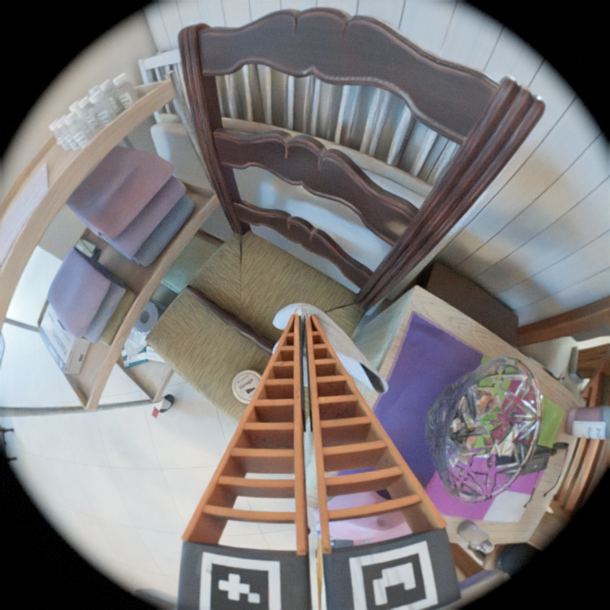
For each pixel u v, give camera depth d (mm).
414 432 322
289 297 533
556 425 300
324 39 132
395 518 199
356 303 526
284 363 86
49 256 1101
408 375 350
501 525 238
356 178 268
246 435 64
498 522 242
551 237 442
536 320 764
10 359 829
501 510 253
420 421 327
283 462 57
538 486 257
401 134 412
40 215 162
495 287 804
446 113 139
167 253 491
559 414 308
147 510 683
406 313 381
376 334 524
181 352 489
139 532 622
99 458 741
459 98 120
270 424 63
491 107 102
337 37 126
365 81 158
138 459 772
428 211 225
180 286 769
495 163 138
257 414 73
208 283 538
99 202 346
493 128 118
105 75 319
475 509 264
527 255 566
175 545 627
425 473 299
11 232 173
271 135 277
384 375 351
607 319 373
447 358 357
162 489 736
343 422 63
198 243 820
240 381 451
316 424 63
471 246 719
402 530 257
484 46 170
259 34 142
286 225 462
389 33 102
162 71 482
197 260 797
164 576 520
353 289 869
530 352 940
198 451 812
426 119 157
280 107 595
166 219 504
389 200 263
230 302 530
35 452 647
